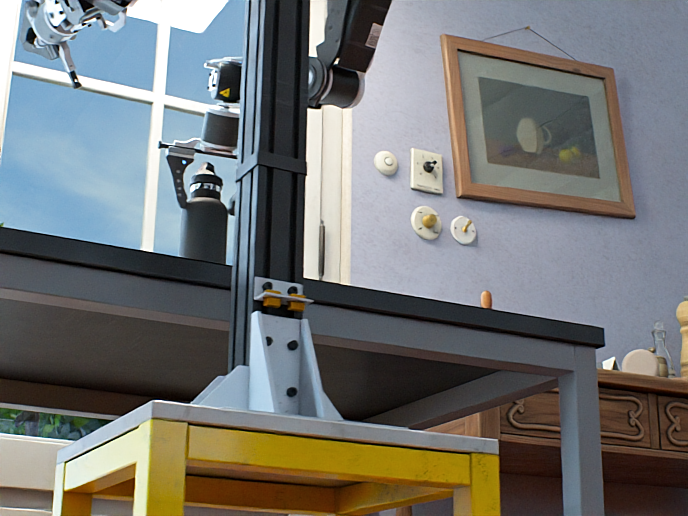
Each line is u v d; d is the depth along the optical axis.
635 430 2.274
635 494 2.698
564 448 1.661
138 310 1.396
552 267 2.777
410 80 2.740
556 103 2.932
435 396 2.008
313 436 1.060
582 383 1.669
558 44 3.009
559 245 2.808
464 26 2.871
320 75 1.523
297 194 1.295
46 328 1.639
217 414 1.018
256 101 1.331
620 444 2.246
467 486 1.131
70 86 2.379
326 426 1.066
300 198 1.295
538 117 2.889
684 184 3.080
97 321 1.600
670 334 2.897
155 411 0.991
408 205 2.631
